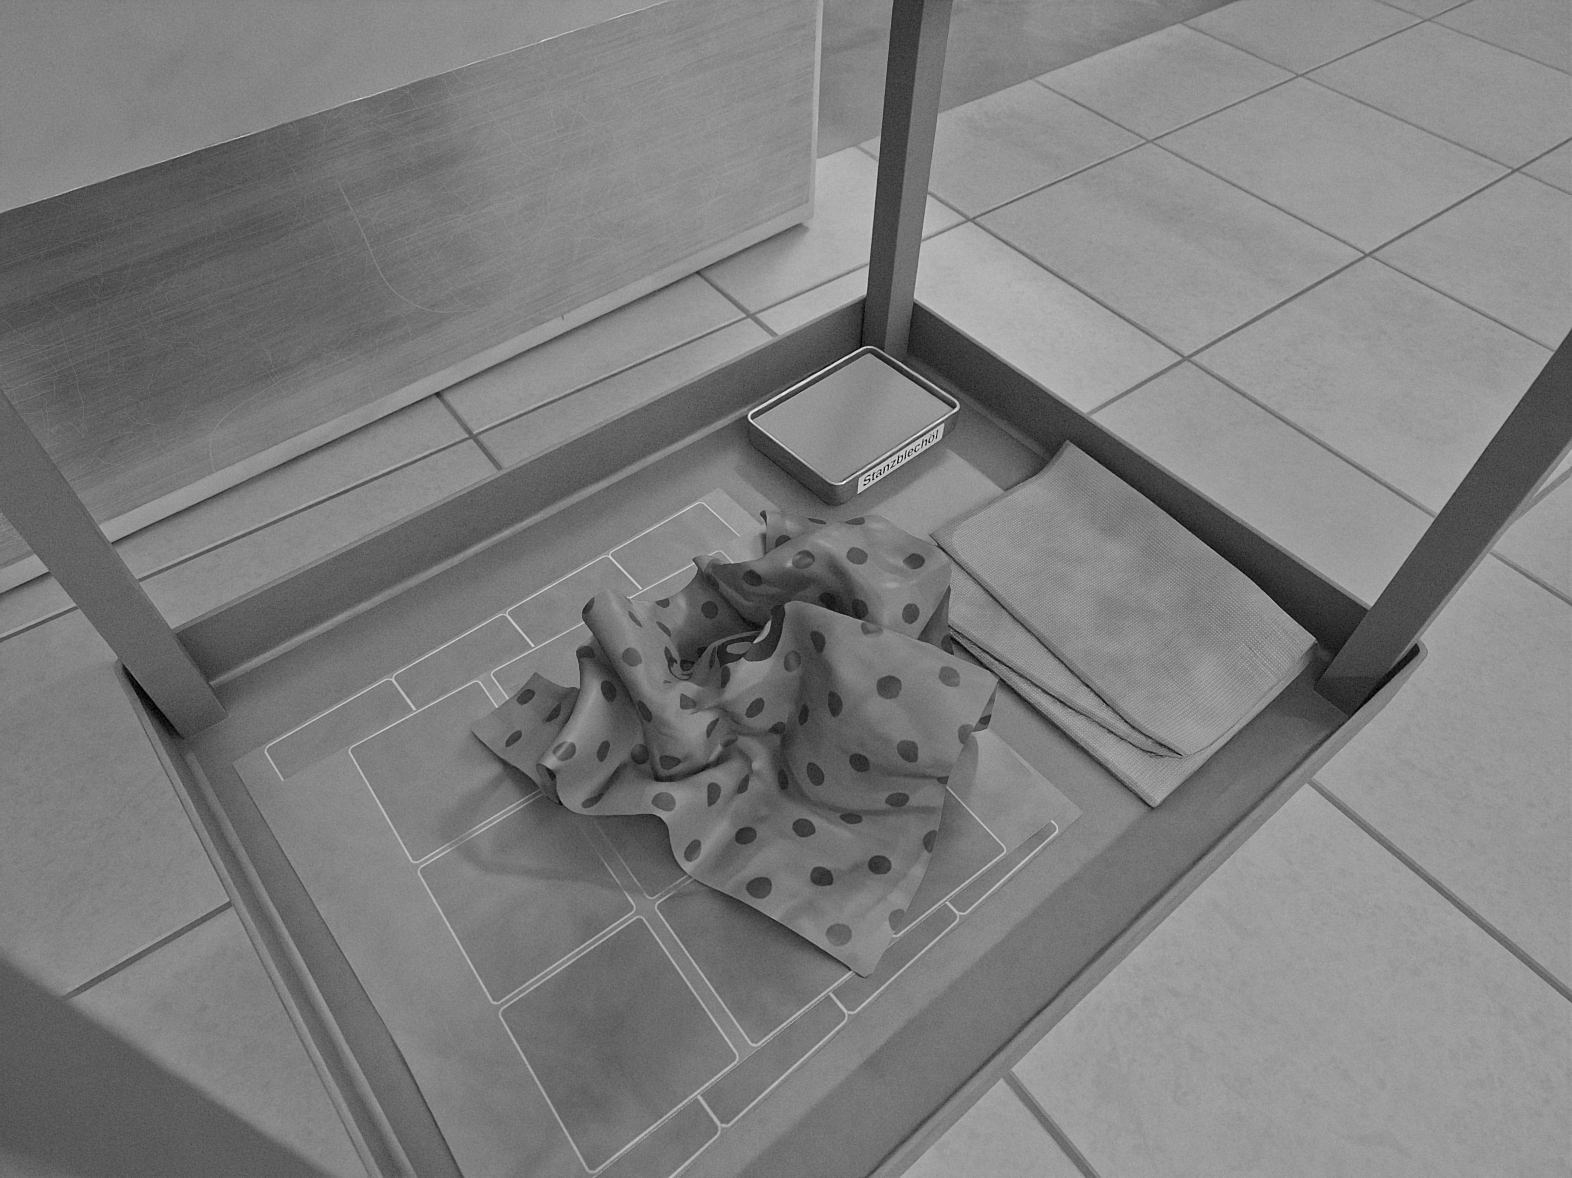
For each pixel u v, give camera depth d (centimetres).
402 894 50.3
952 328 72.4
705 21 90.1
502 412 94.3
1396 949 64.4
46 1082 8.2
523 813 53.1
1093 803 54.3
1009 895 51.0
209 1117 11.6
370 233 81.2
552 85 84.0
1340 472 91.3
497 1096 44.7
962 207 117.7
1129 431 94.2
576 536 65.5
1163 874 51.9
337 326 84.0
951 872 51.5
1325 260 112.2
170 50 65.5
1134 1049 60.4
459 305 90.5
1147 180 122.1
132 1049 10.5
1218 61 142.2
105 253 69.7
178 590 80.6
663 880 50.9
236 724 56.4
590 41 84.0
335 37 71.3
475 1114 44.2
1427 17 152.5
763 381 72.9
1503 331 104.7
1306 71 141.0
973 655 60.2
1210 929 65.0
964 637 60.4
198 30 65.8
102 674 75.5
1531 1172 56.8
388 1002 47.1
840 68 138.9
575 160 89.6
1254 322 104.9
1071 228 115.3
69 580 46.0
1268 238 114.7
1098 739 56.2
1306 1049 60.6
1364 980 63.2
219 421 82.1
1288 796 52.8
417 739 55.7
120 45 63.6
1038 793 54.4
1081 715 57.2
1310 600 59.7
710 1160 43.5
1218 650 59.2
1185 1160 56.8
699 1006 47.2
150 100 66.4
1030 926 50.1
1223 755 56.3
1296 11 153.0
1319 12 152.9
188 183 70.5
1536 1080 59.8
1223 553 63.1
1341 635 59.2
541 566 63.9
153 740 50.4
